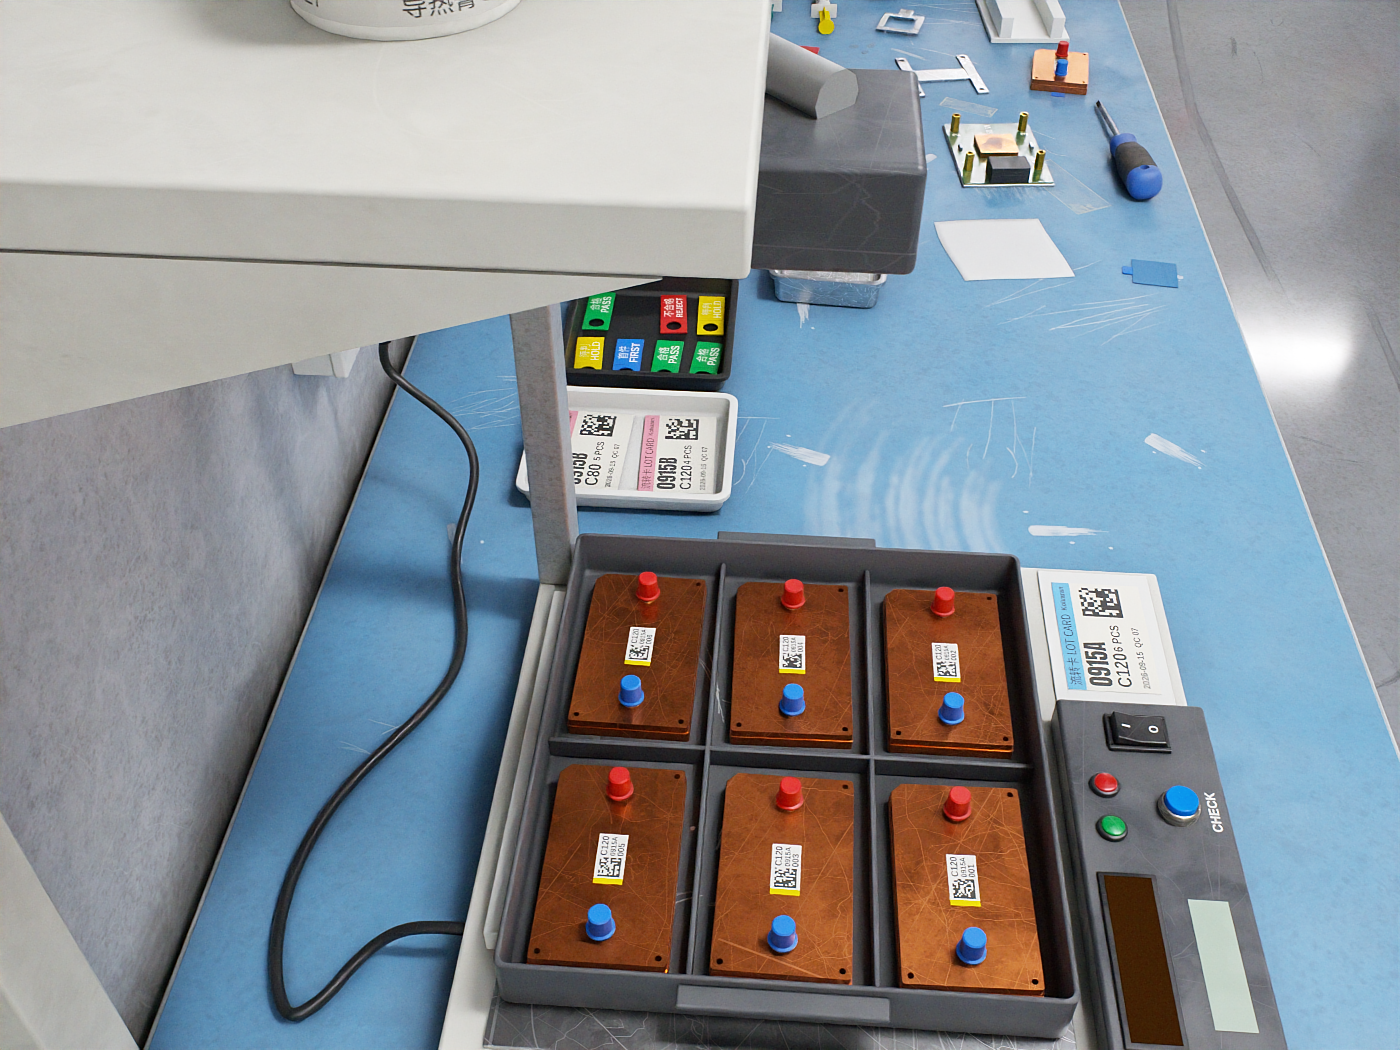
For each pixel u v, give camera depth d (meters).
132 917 0.709
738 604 0.852
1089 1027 0.671
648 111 0.333
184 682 0.759
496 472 1.032
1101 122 1.444
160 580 0.723
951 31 1.609
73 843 0.644
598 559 0.881
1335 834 0.800
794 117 0.503
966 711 0.790
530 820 0.726
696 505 0.992
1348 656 0.901
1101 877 0.705
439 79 0.345
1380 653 1.975
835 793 0.748
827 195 0.486
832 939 0.684
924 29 1.612
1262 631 0.917
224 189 0.308
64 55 0.354
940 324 1.175
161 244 0.318
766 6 0.380
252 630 0.856
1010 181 1.340
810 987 0.644
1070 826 0.741
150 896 0.729
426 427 1.071
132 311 0.332
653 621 0.841
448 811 0.810
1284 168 3.006
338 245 0.315
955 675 0.810
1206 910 0.693
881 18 1.635
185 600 0.755
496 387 1.108
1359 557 2.119
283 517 0.900
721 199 0.303
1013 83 1.510
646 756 0.775
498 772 0.830
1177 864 0.713
